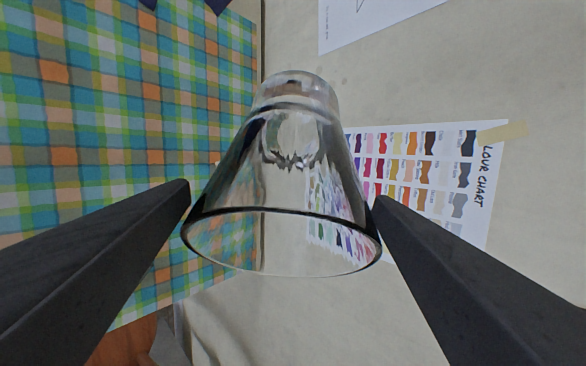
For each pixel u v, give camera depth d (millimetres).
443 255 59
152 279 373
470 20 255
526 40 226
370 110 345
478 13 250
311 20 410
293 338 516
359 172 366
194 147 404
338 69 379
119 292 54
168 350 906
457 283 52
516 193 240
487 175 254
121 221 58
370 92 343
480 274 53
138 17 325
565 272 220
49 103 269
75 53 282
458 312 51
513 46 233
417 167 304
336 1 370
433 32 280
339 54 375
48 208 277
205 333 891
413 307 324
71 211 293
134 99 331
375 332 369
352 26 354
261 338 610
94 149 304
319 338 459
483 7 246
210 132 423
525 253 238
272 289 558
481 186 259
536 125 226
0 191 249
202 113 409
